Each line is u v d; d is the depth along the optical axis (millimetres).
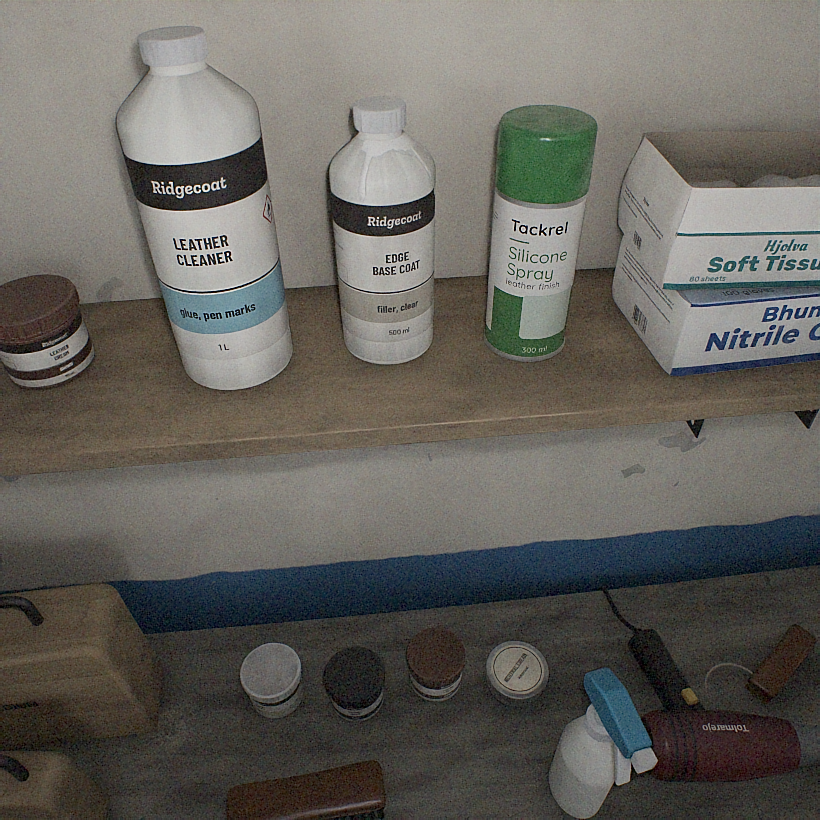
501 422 480
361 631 906
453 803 740
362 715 799
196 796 748
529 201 443
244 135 401
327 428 473
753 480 873
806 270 471
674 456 825
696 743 714
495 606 931
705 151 526
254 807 700
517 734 798
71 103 494
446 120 533
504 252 478
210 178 398
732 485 875
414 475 799
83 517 789
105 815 720
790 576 956
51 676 688
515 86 520
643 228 500
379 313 492
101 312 591
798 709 809
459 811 734
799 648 836
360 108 421
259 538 846
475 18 485
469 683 848
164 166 390
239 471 765
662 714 745
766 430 812
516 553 922
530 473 818
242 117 396
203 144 385
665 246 465
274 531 840
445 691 812
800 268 469
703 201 439
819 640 878
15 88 482
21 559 828
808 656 862
